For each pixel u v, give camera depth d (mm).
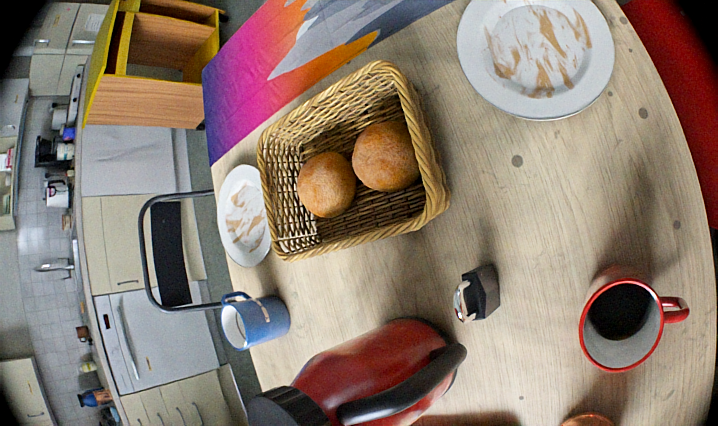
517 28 333
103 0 1949
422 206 436
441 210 384
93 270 1632
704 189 395
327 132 517
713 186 375
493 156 379
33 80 1561
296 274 591
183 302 1117
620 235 296
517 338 374
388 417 302
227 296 610
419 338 396
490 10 340
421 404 348
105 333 1588
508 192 372
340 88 409
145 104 1656
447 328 430
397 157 396
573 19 285
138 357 1712
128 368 1638
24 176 1665
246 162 658
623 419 283
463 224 409
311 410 270
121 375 1584
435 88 414
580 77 293
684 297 245
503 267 382
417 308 455
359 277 510
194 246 2293
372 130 408
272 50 597
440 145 418
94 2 1901
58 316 1733
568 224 333
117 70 1310
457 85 396
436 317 439
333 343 552
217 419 1971
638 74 257
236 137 676
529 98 331
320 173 461
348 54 490
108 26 1236
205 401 1956
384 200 470
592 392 314
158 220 1080
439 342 407
